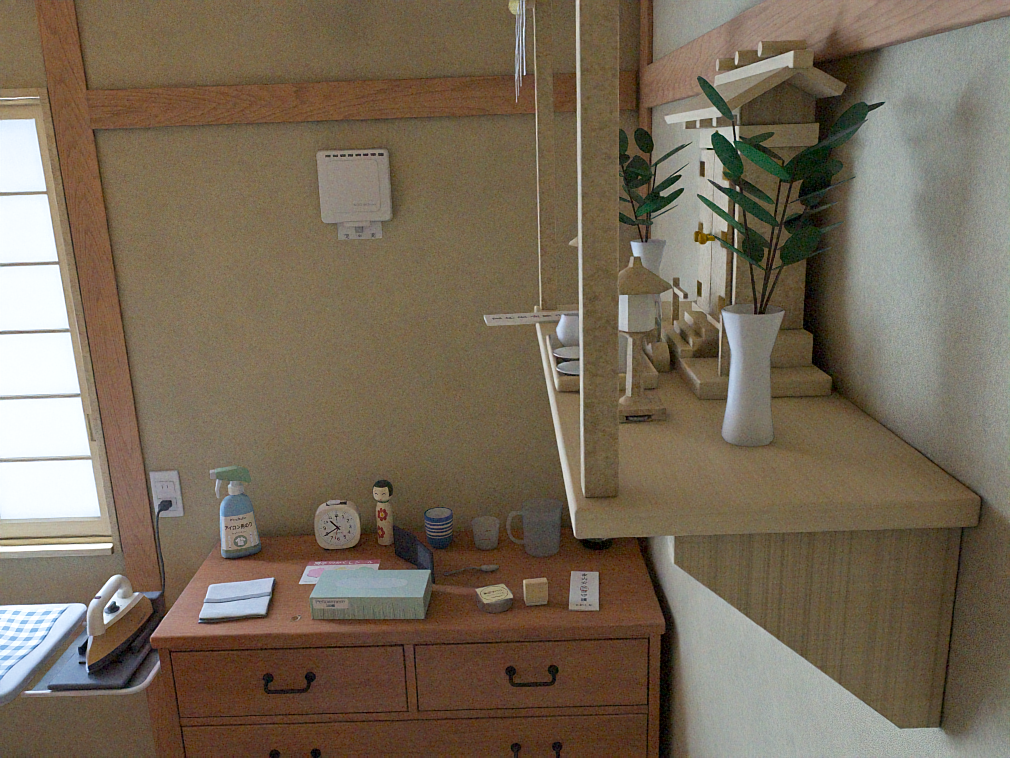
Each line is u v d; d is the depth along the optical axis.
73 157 1.904
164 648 1.720
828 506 0.573
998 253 0.546
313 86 1.855
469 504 2.125
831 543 0.600
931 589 0.609
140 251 1.966
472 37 1.846
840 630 0.618
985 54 0.553
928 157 0.632
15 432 2.123
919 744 0.676
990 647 0.570
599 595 1.799
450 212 1.942
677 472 0.632
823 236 0.846
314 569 1.950
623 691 1.743
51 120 1.883
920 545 0.600
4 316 2.048
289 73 1.866
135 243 1.961
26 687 2.263
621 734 1.769
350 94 1.859
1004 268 0.540
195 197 1.934
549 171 1.215
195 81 1.870
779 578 0.607
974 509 0.573
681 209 1.523
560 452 0.716
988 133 0.553
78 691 1.722
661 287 0.722
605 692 1.743
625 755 1.782
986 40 0.552
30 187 1.970
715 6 1.238
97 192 1.923
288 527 2.142
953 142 0.596
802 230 0.633
